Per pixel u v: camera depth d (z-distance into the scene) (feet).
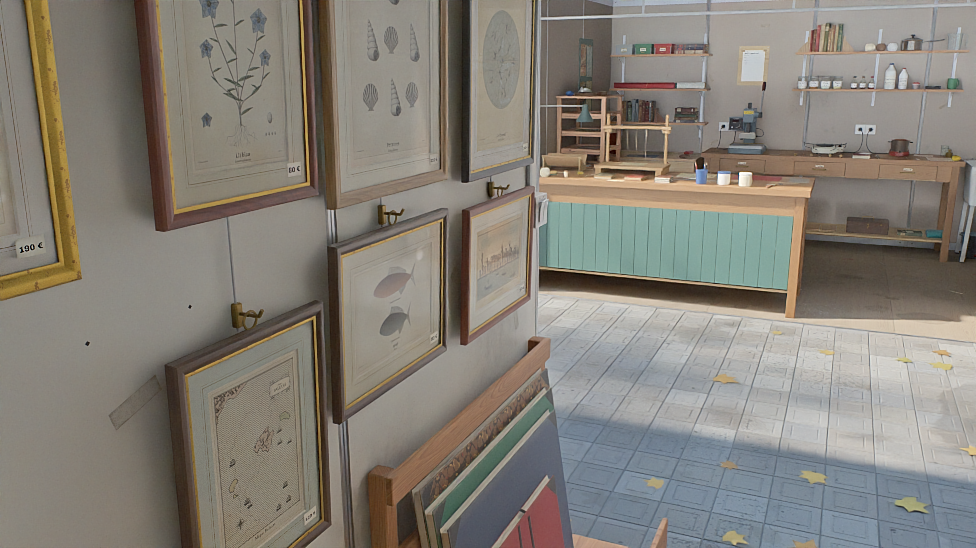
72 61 2.847
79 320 2.976
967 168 23.425
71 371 2.966
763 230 18.039
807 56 25.337
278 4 3.678
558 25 22.662
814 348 16.257
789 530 9.858
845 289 20.573
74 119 2.877
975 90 23.718
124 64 3.051
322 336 4.178
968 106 23.884
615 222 19.407
